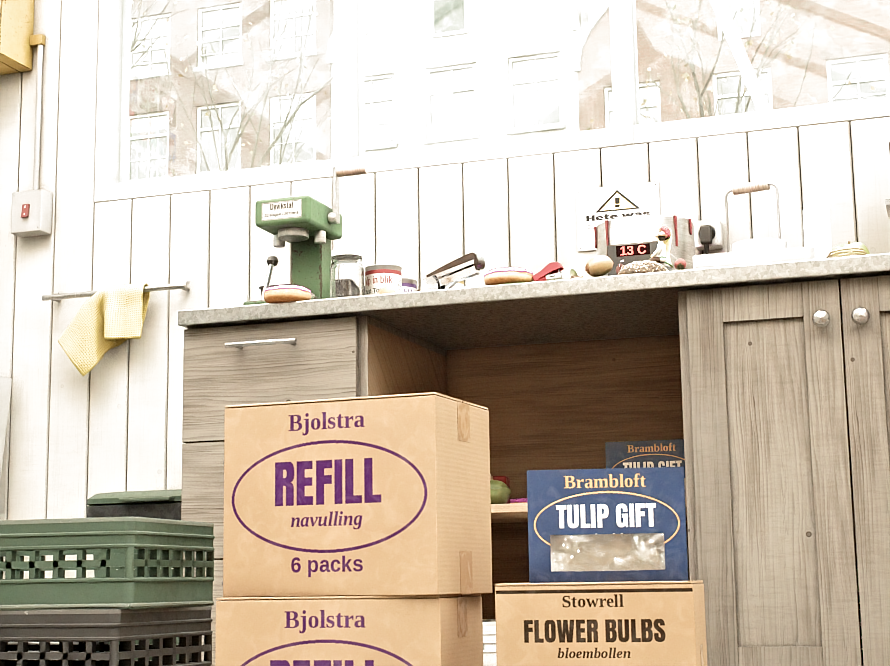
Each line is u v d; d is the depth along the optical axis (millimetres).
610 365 3602
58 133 4248
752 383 2941
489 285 3117
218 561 3246
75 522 2170
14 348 4185
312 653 2055
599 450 3579
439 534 2028
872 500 2827
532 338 3587
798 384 2912
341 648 2044
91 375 4090
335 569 2069
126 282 4100
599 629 1942
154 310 4058
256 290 3966
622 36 3744
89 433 4064
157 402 4011
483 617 3607
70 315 4141
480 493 2188
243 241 4001
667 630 1921
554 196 3745
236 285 3987
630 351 3592
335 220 3498
